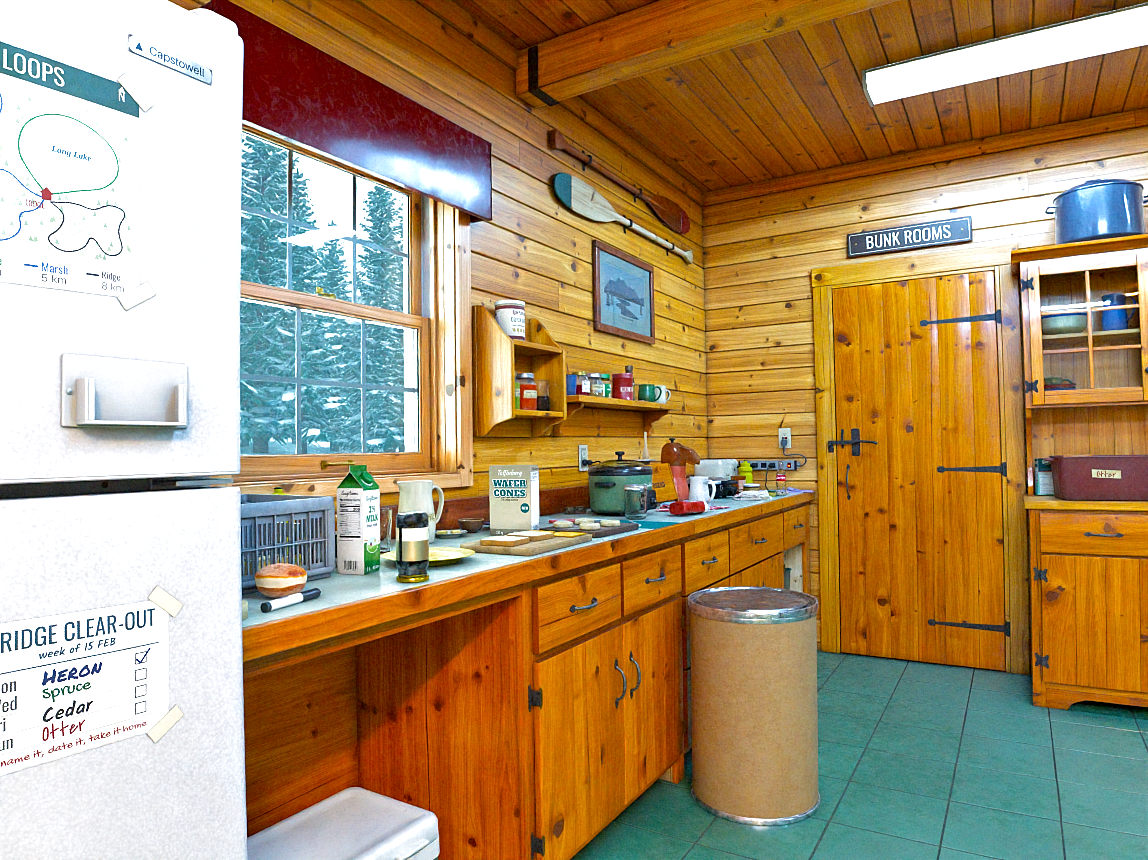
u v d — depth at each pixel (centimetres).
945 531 374.0
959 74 287.8
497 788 178.8
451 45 250.9
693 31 243.3
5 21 70.8
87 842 75.2
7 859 68.8
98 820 76.3
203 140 89.4
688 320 425.3
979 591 365.1
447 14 246.6
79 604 75.8
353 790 177.5
